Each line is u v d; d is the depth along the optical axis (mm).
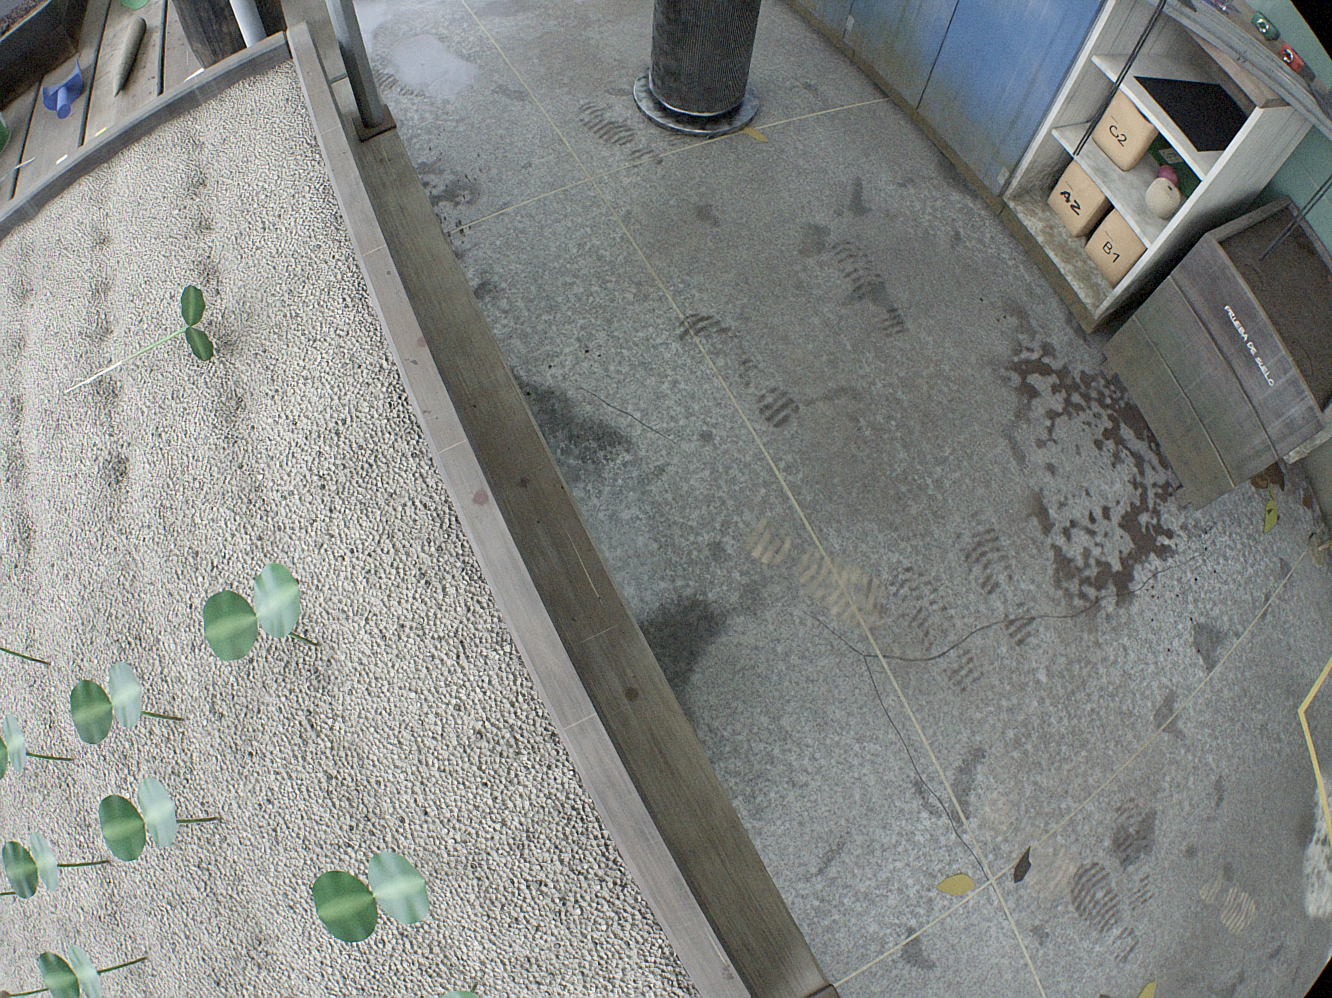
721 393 1412
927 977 1060
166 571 353
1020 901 1104
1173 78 1069
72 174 449
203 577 354
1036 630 1277
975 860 1134
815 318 1477
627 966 303
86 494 368
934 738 1209
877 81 1751
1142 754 1192
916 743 1207
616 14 1824
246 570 357
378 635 350
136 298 413
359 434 383
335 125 436
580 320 1456
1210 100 1063
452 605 357
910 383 1437
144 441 382
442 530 370
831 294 1499
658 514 1330
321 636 352
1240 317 997
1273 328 934
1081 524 1351
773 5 1876
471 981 299
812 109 1701
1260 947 1008
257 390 397
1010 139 1370
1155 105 1011
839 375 1435
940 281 1529
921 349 1465
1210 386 1144
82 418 384
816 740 1207
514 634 332
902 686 1240
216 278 425
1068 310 1529
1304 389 898
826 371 1437
